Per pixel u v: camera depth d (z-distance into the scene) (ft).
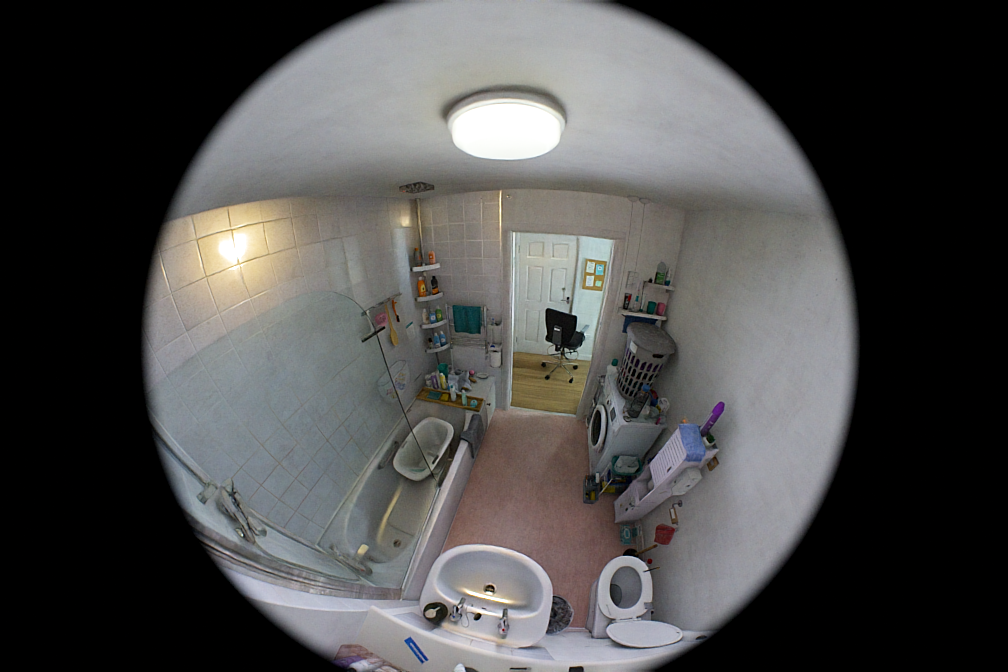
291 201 2.118
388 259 4.805
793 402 1.254
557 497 5.422
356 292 4.000
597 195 4.344
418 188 3.419
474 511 5.117
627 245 4.753
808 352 1.103
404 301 5.745
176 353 0.879
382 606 1.459
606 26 0.264
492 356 7.012
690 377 3.822
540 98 0.896
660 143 1.217
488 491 5.674
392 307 5.196
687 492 2.948
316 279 2.989
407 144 1.606
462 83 0.771
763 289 1.887
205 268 1.150
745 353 2.285
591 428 6.482
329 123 0.840
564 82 0.733
